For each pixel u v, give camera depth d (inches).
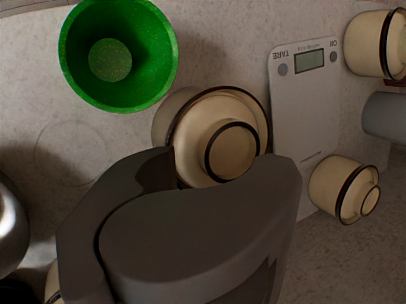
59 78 9.15
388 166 25.09
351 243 16.45
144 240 2.63
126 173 4.18
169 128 8.23
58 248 2.49
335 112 16.11
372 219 18.22
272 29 12.71
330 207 16.03
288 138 14.79
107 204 3.30
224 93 9.29
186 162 8.83
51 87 9.12
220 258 2.36
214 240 2.60
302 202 18.86
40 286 11.40
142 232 2.75
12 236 9.43
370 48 13.21
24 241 8.86
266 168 4.40
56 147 9.89
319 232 18.08
